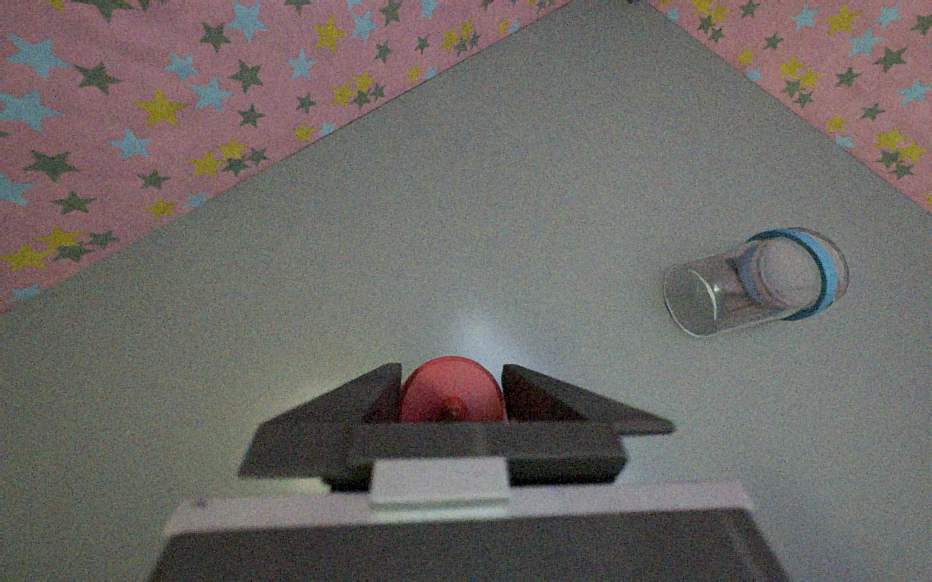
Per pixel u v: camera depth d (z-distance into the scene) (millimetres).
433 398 152
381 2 330
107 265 324
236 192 363
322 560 52
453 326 340
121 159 279
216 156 330
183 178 324
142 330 309
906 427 354
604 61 491
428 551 54
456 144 415
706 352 359
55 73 220
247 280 334
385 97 418
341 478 63
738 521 62
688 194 426
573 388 112
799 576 298
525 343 342
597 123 450
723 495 66
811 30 437
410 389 153
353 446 61
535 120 440
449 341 334
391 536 55
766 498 317
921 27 376
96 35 220
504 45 481
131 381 294
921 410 362
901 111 423
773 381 356
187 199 341
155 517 265
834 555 307
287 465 62
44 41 207
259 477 61
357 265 350
